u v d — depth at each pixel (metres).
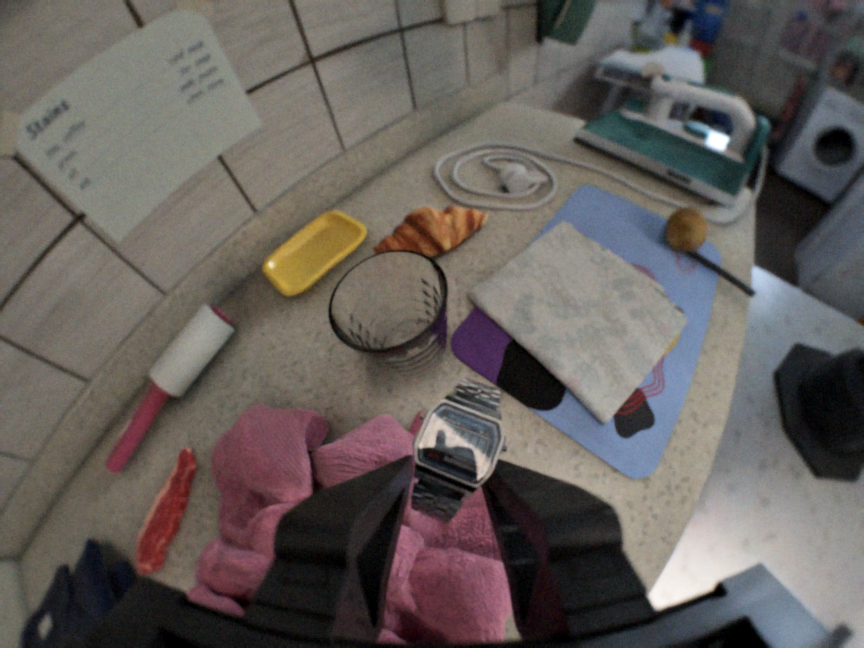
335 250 0.352
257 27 0.207
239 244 0.328
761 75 1.357
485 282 0.291
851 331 0.265
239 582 0.147
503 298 0.278
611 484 0.189
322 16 0.243
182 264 0.295
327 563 0.056
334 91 0.319
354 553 0.060
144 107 0.179
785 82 1.237
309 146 0.343
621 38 0.872
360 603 0.059
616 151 0.374
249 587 0.151
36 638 0.103
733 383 0.206
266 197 0.339
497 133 0.462
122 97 0.159
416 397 0.249
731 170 0.294
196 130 0.229
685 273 0.266
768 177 1.585
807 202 1.395
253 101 0.256
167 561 0.192
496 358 0.254
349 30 0.276
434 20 0.342
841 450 0.190
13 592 0.143
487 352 0.258
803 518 0.183
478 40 0.423
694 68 0.695
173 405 0.280
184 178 0.247
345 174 0.393
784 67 1.166
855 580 0.118
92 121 0.150
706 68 1.319
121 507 0.221
